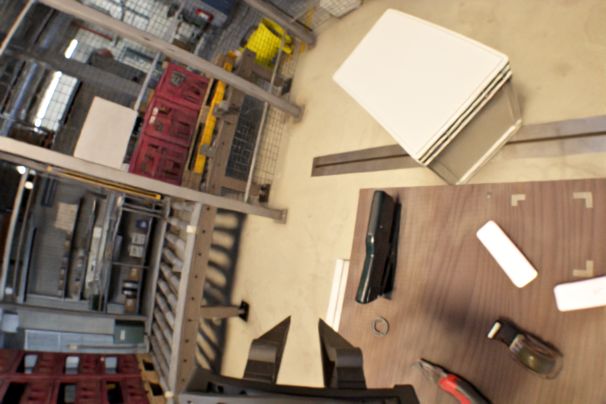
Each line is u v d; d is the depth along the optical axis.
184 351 1.503
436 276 0.381
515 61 0.850
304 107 1.950
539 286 0.262
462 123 0.669
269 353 0.155
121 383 1.508
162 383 1.679
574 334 0.212
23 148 0.829
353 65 1.005
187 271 1.582
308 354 1.302
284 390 0.131
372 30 0.968
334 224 1.431
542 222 0.280
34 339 3.467
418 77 0.752
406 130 0.748
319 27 2.118
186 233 3.369
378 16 1.569
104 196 2.837
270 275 1.742
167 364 1.753
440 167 0.802
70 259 4.155
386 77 0.856
